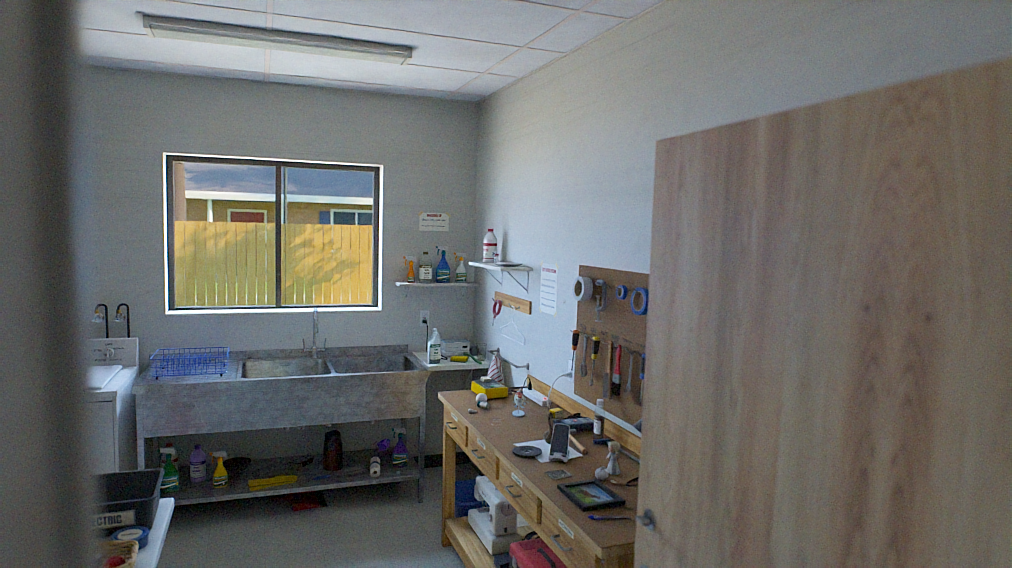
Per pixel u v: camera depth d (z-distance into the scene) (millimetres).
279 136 4244
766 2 2026
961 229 773
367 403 4002
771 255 1109
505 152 4200
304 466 4261
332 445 4179
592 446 2761
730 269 1222
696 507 1328
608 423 2900
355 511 4059
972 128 759
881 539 883
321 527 3828
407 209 4597
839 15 1767
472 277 4821
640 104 2710
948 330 790
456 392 3597
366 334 4576
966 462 765
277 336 4360
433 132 4611
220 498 3756
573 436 2888
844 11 1752
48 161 259
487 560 3182
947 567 786
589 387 3096
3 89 215
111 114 3885
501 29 2944
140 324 4052
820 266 999
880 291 889
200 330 4182
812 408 1014
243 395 3734
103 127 3876
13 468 222
